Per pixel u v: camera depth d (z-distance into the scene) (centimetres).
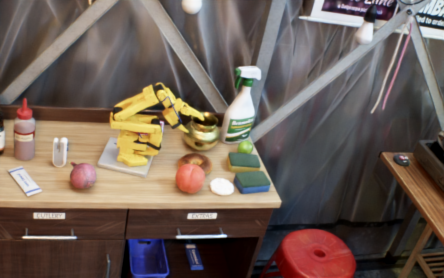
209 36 225.7
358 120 268.8
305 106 254.7
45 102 348.4
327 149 274.5
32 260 160.9
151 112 187.9
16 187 151.1
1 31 315.8
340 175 286.6
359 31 189.8
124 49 220.1
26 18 315.4
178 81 234.0
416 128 418.6
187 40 224.4
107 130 182.7
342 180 289.0
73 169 153.5
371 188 340.2
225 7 220.1
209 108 245.1
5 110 174.3
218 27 224.4
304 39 236.7
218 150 185.7
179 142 185.1
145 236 165.6
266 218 173.1
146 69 227.4
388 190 333.2
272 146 263.3
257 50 194.6
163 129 185.2
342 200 297.5
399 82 261.7
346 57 200.7
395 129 410.1
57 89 346.1
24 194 149.5
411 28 196.4
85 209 154.7
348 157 280.9
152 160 174.1
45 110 177.9
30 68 174.6
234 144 190.5
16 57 327.3
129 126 161.7
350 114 265.6
